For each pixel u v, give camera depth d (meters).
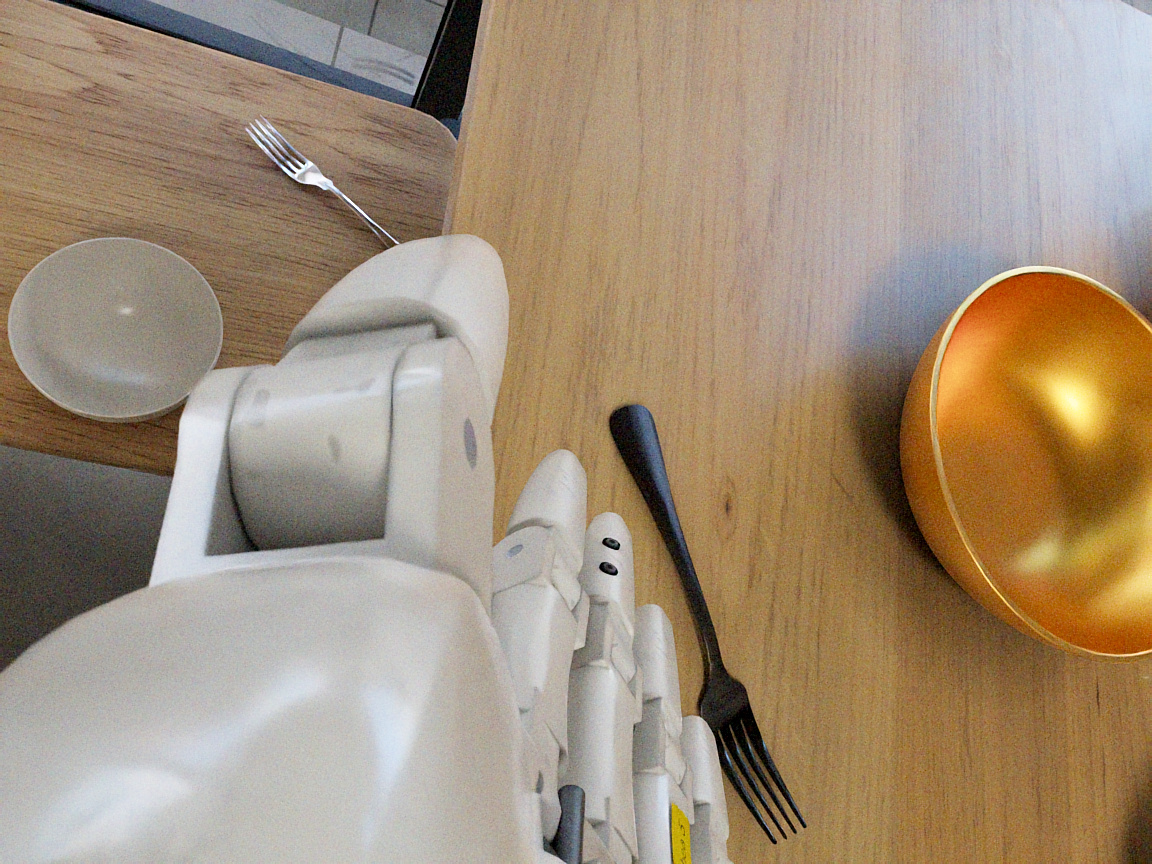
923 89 0.545
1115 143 0.605
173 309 0.604
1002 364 0.493
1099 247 0.573
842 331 0.475
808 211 0.486
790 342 0.460
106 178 0.629
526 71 0.439
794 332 0.463
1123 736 0.482
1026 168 0.564
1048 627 0.434
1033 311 0.476
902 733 0.430
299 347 0.054
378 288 0.056
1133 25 0.647
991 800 0.440
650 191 0.450
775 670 0.412
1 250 0.593
